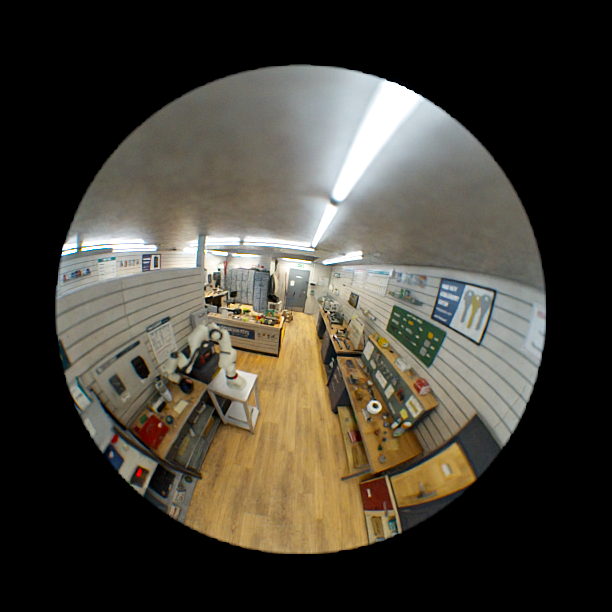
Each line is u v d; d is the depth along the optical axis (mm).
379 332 1916
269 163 258
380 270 2039
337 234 1010
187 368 746
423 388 742
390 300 1733
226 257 5820
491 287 312
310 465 951
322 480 740
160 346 845
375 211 468
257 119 83
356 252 1605
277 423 1536
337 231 929
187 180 249
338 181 326
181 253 2968
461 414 332
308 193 447
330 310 4022
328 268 5986
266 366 2743
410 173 165
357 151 150
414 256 924
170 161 114
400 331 1414
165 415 557
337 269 5015
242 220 859
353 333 2313
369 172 235
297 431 1448
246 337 2961
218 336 909
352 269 3414
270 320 2918
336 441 1303
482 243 190
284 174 321
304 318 5908
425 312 1057
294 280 6177
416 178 171
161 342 862
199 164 190
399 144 93
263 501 406
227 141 134
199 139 90
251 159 230
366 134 93
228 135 113
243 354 2970
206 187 341
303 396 2118
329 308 4095
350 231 858
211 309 3166
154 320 781
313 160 238
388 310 1759
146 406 487
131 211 231
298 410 1819
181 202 402
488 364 271
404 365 1096
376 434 785
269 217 798
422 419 679
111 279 296
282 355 3222
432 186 161
